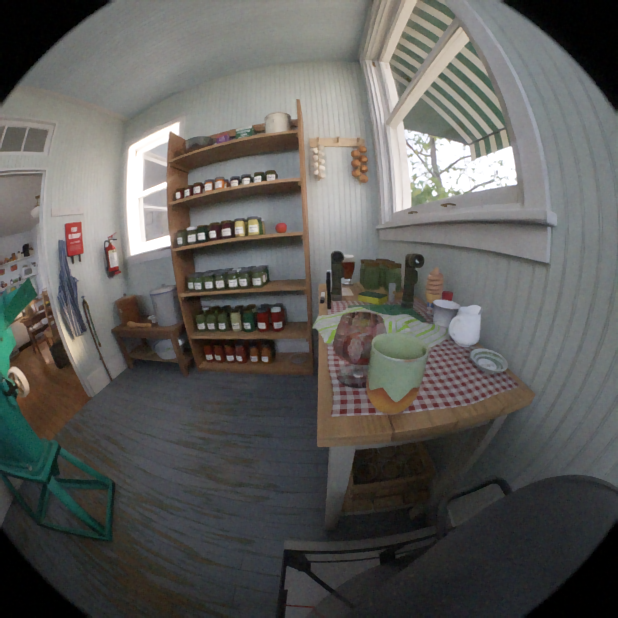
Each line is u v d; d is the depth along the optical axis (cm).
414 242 89.2
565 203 13.9
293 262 160.1
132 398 125.9
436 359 41.2
